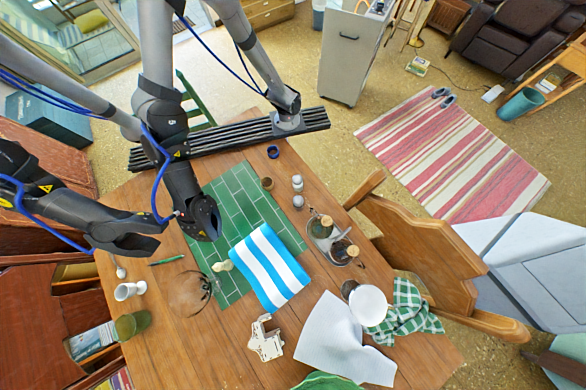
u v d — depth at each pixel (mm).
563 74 1845
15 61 247
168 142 284
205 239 398
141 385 411
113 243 316
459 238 288
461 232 887
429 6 2324
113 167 1490
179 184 325
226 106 1691
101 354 876
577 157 1461
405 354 429
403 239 407
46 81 287
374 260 510
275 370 424
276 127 627
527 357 951
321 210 562
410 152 1483
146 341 445
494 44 1552
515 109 1475
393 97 1704
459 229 930
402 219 372
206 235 379
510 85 1774
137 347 440
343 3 1201
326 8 1000
